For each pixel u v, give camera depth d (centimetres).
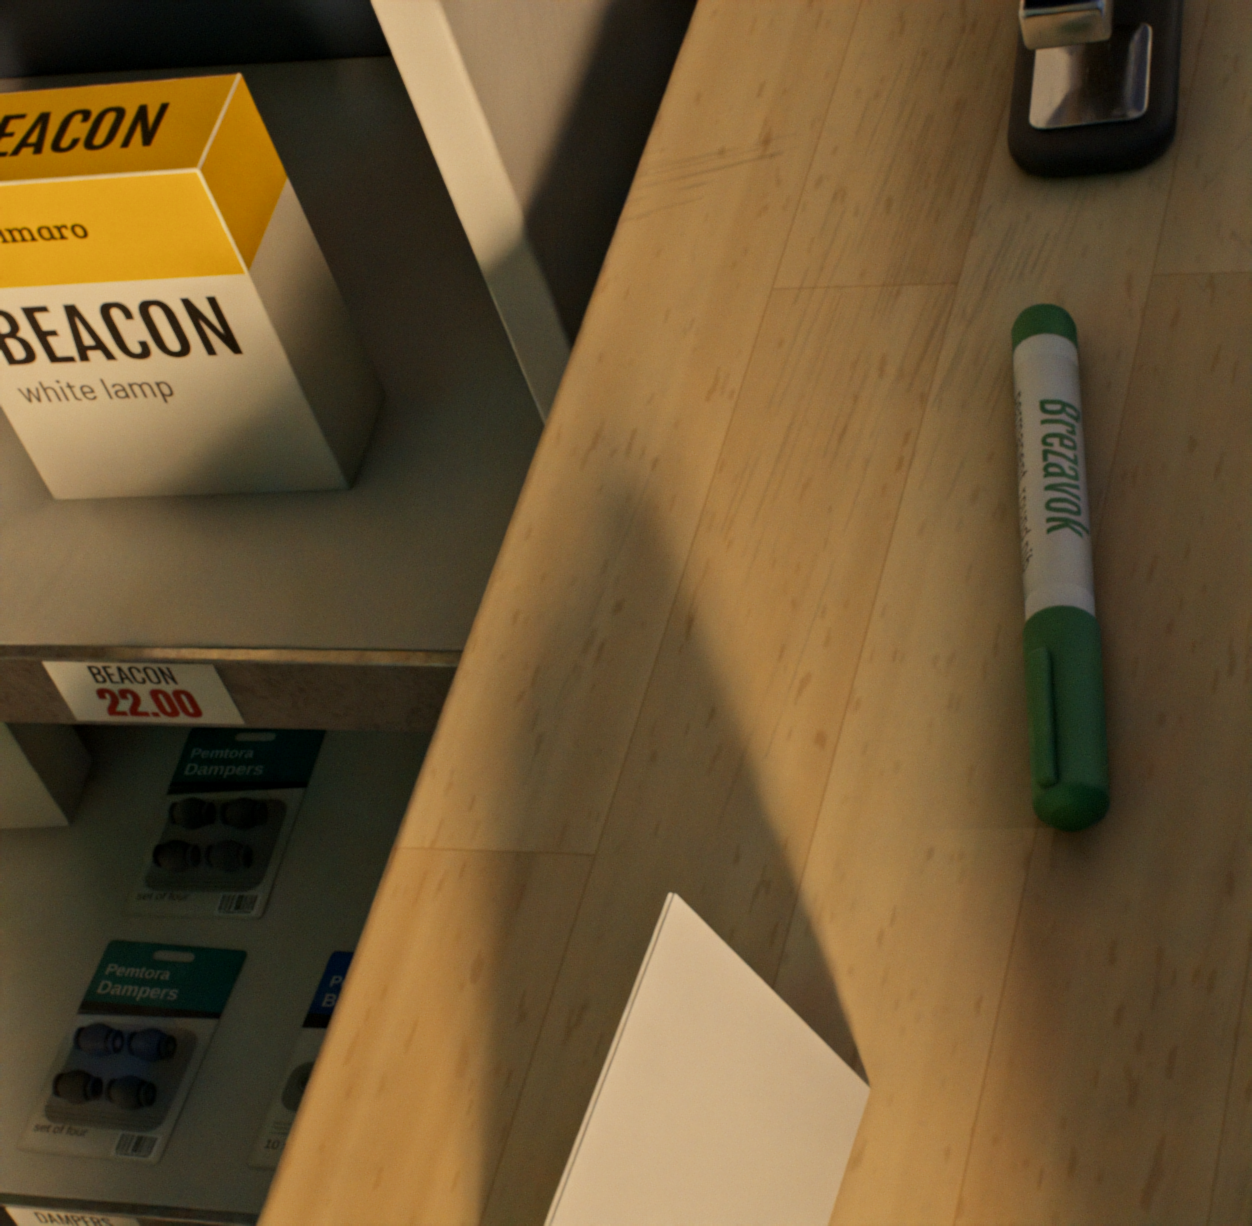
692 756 64.5
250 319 101.3
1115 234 71.4
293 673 102.4
